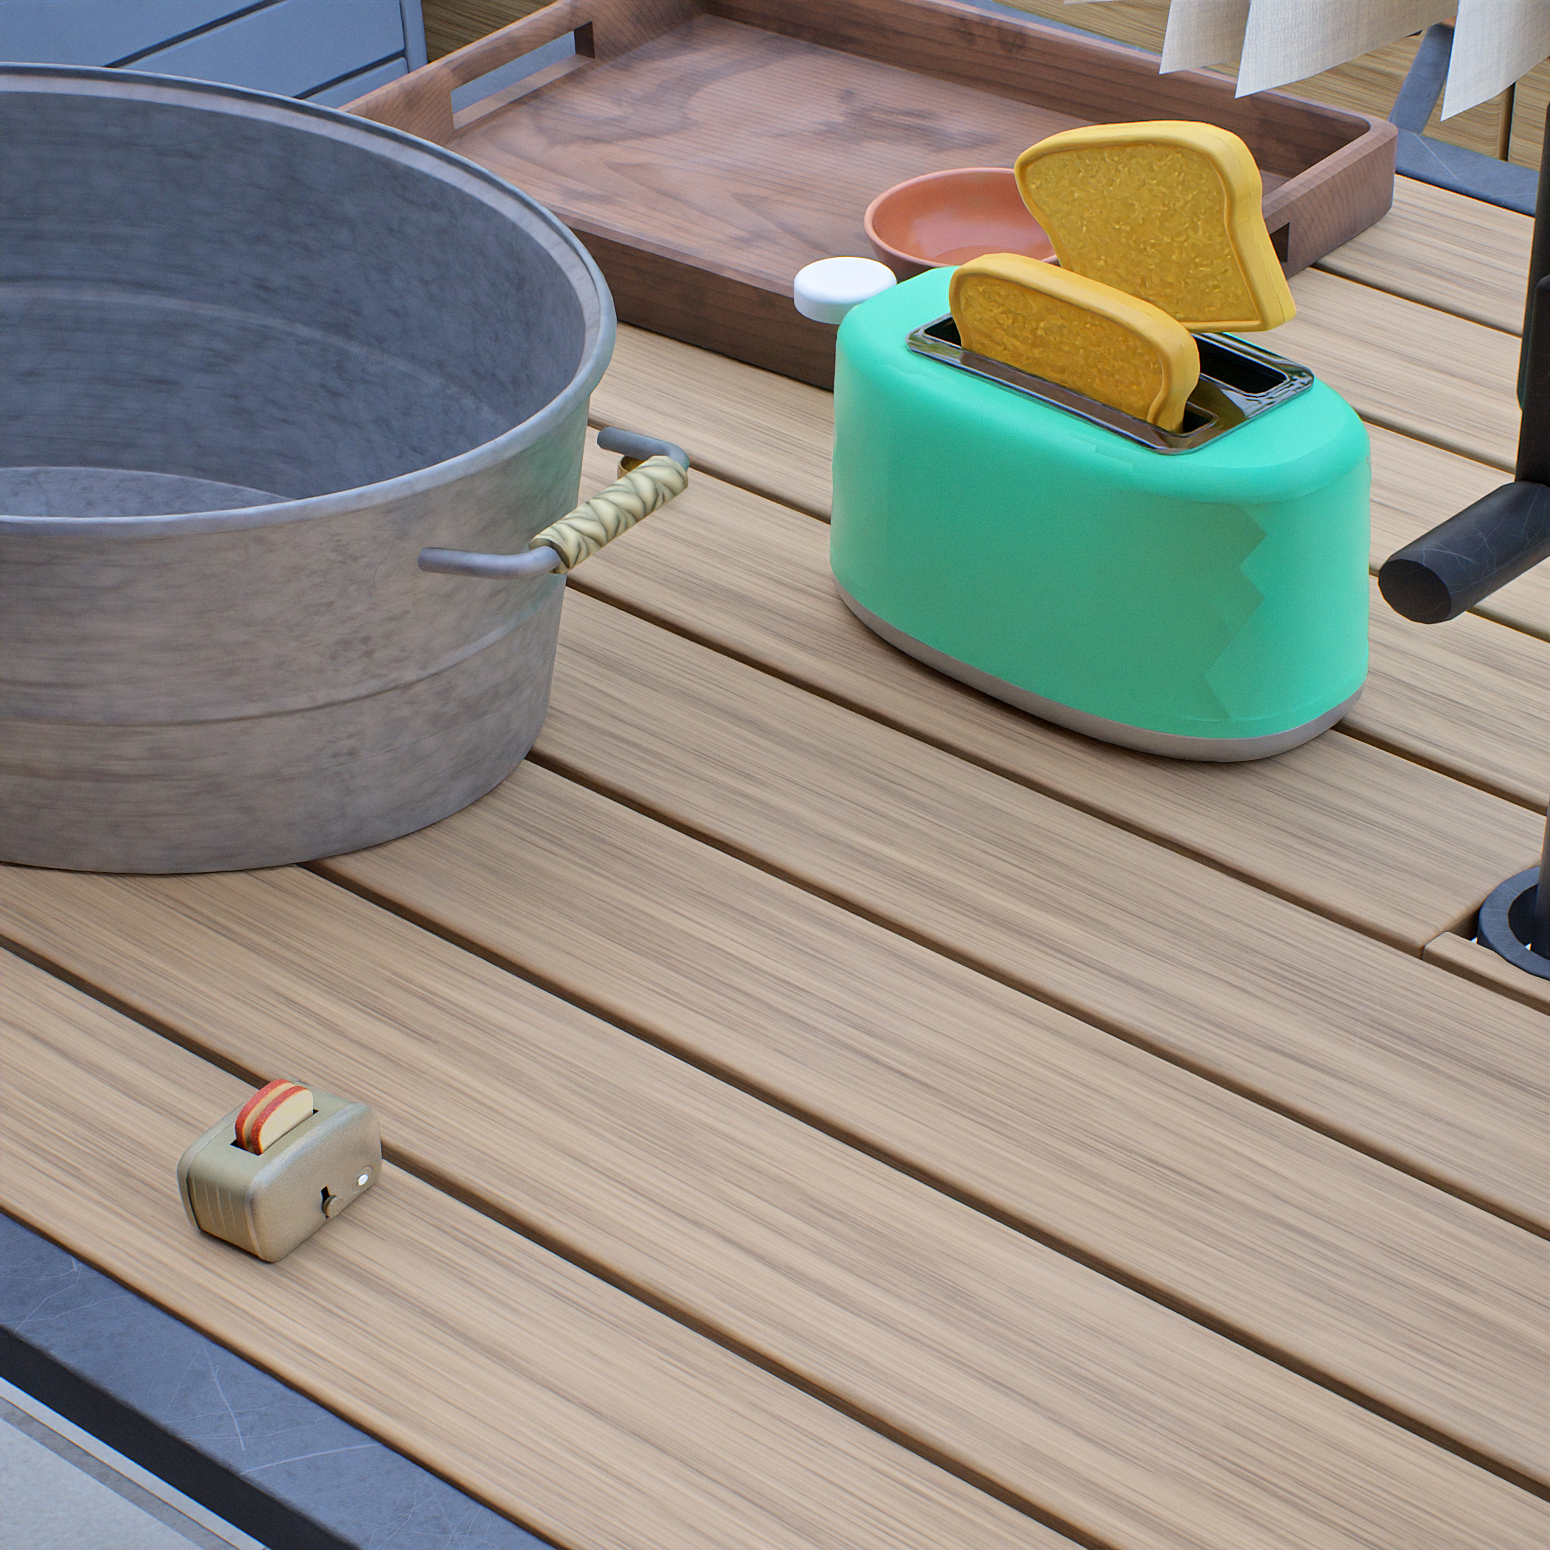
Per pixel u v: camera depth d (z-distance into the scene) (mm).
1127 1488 1129
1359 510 1353
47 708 1302
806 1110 1266
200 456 1565
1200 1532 1114
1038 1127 1253
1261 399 1348
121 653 1278
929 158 1764
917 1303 1191
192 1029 1305
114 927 1350
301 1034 1301
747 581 1509
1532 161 2694
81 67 1481
